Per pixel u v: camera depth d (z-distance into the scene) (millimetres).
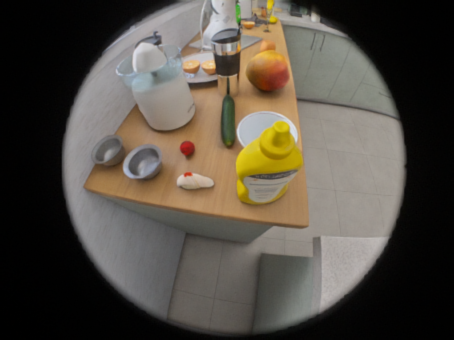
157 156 354
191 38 812
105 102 375
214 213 295
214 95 490
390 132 1598
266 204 301
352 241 272
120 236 479
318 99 1845
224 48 346
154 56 283
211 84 526
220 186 324
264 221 286
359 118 1715
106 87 367
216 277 963
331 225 1108
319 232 1088
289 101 465
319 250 277
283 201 303
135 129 424
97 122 361
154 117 362
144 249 622
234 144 382
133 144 394
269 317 514
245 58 630
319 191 1257
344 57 1291
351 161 1400
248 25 835
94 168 358
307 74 1540
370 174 1318
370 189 1240
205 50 695
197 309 858
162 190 323
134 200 316
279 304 444
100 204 395
